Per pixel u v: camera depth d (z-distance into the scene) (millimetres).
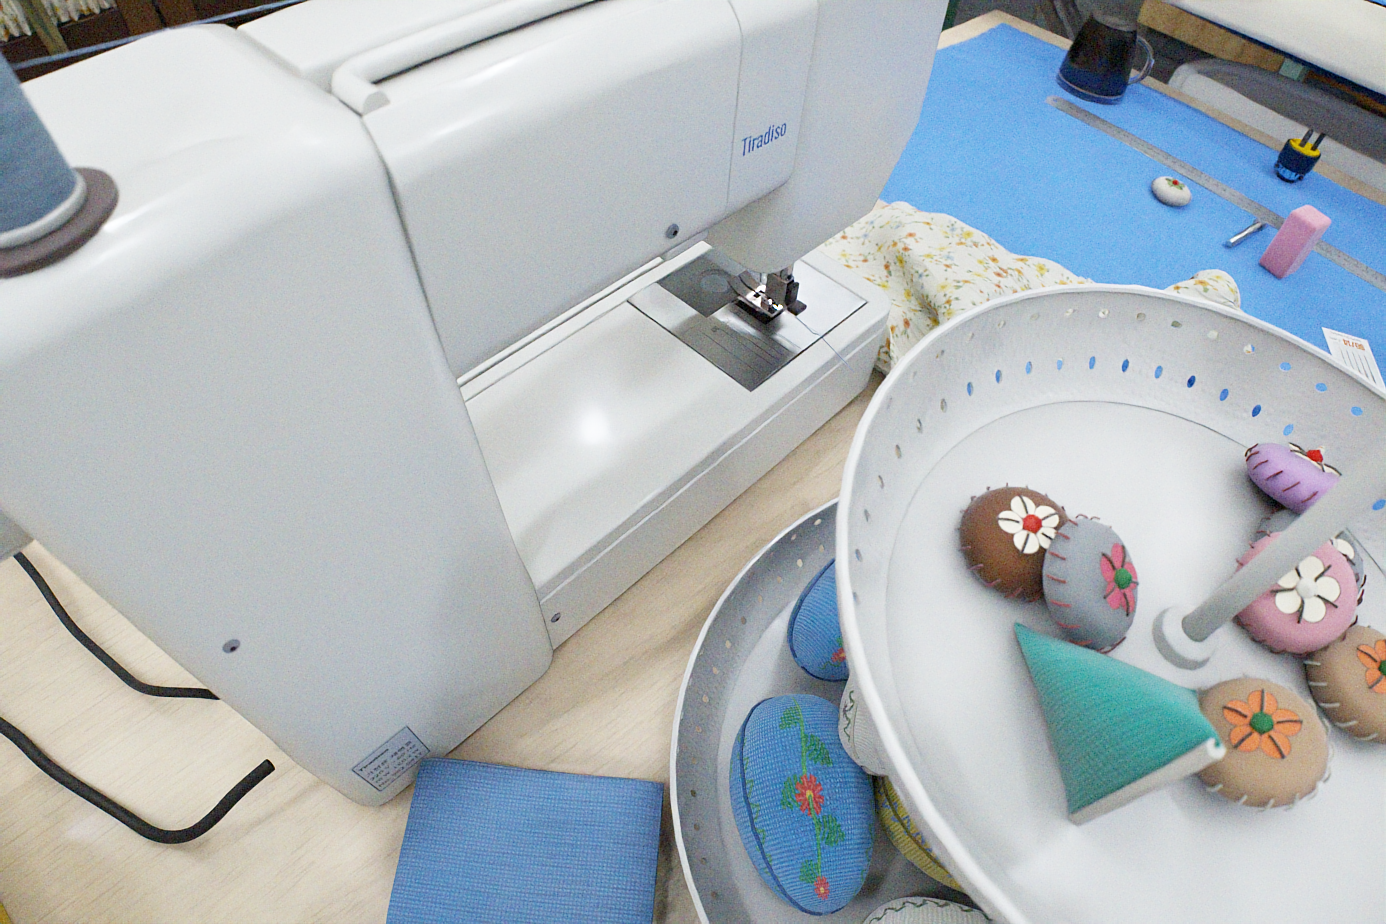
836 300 458
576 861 308
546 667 380
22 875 312
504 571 308
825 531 424
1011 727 207
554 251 237
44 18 852
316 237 172
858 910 321
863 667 175
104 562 174
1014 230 640
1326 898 175
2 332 132
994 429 273
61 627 392
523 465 378
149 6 936
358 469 223
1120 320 274
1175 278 614
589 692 389
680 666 399
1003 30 918
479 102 189
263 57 196
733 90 250
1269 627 213
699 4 225
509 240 220
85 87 184
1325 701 202
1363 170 792
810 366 424
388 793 334
